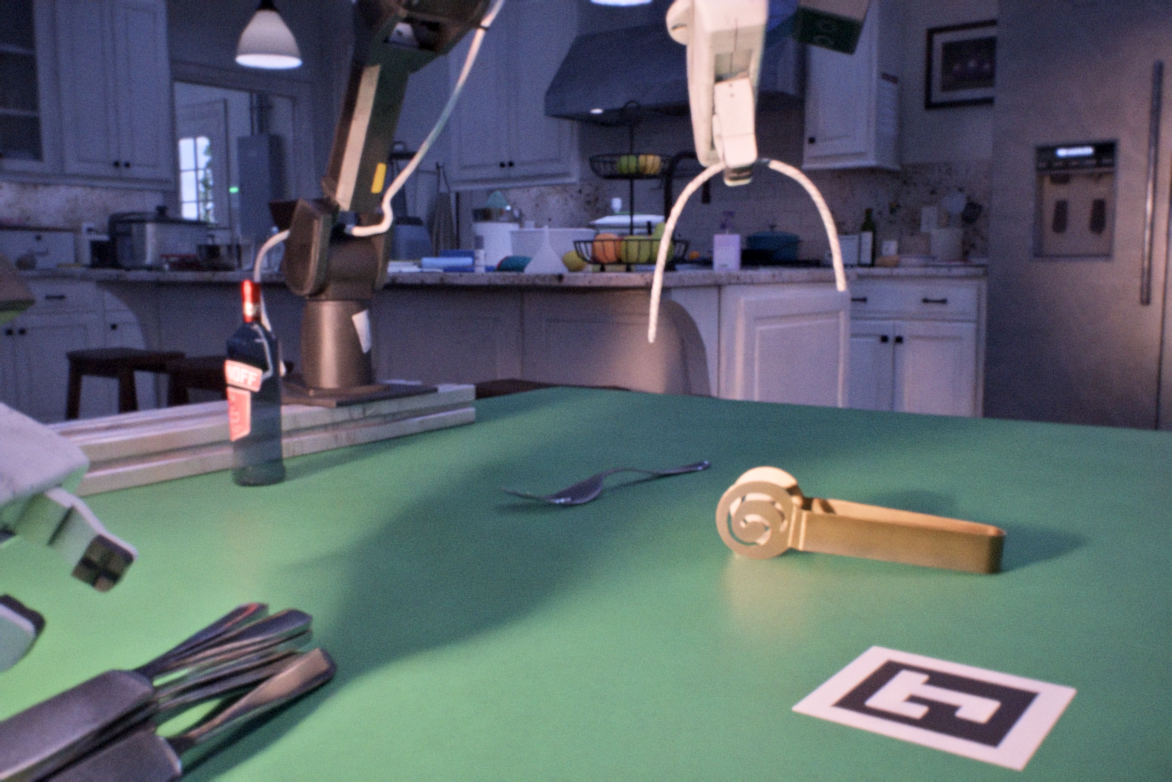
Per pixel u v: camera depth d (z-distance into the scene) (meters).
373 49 0.917
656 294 0.676
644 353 2.790
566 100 5.412
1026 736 0.381
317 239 0.987
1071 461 0.909
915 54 4.924
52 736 0.329
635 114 5.589
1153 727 0.388
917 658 0.456
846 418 1.166
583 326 2.903
